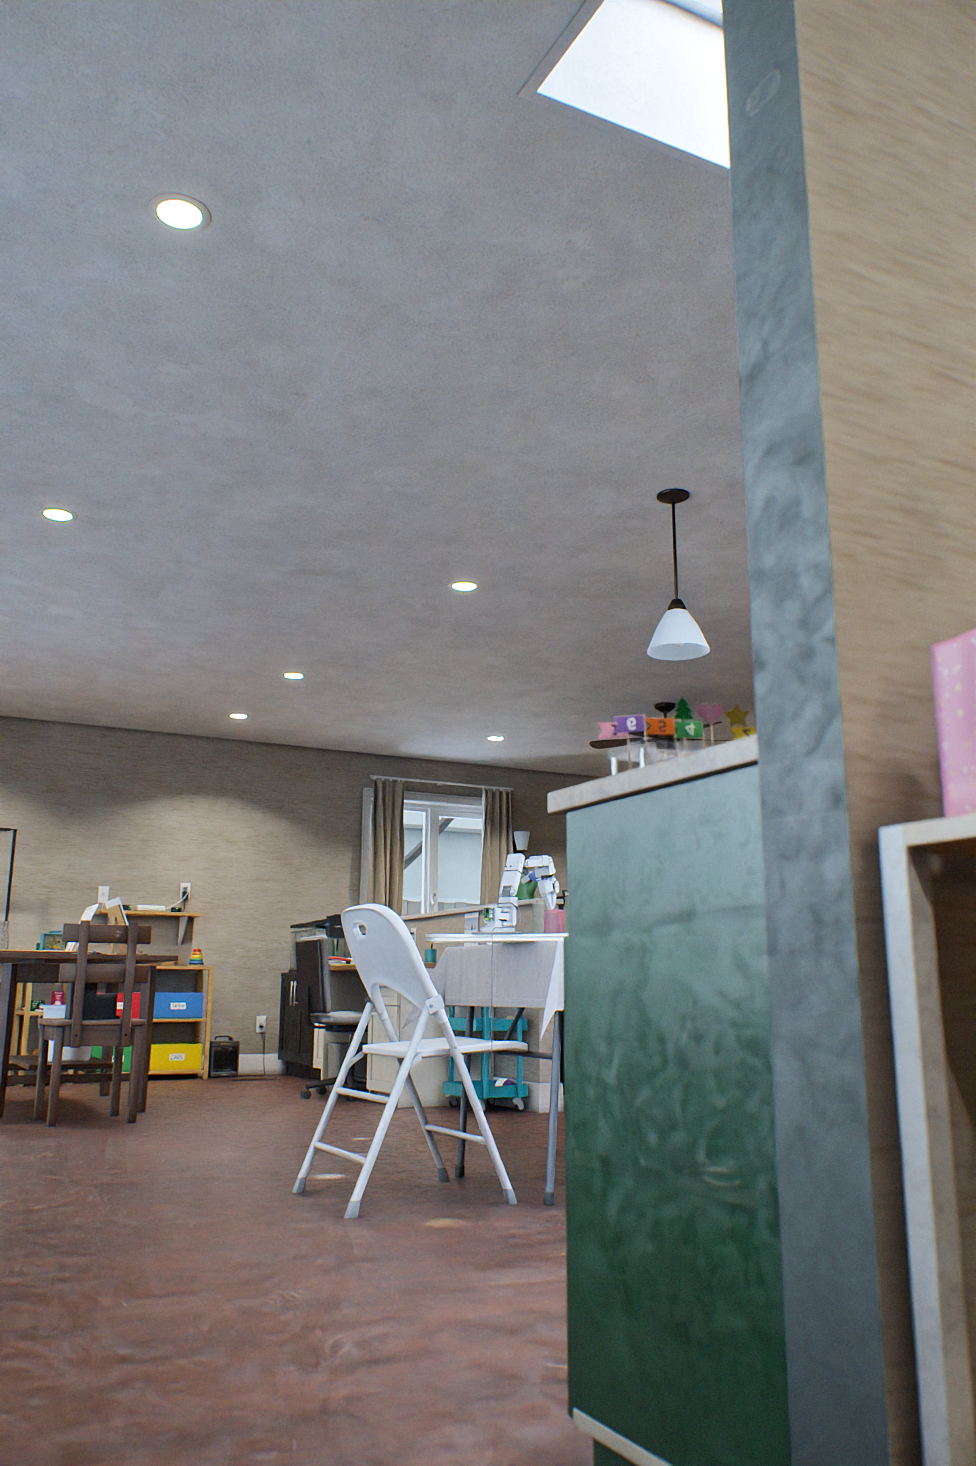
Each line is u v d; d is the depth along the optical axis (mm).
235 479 4345
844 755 1091
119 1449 1544
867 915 1065
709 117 2686
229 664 6815
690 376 3600
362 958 3597
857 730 1105
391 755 9423
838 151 1262
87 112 2529
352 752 9285
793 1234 1083
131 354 3493
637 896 1415
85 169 2705
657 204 2814
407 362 3529
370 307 3246
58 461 4205
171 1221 3064
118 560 5172
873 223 1265
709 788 1312
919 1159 989
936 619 1186
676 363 3526
